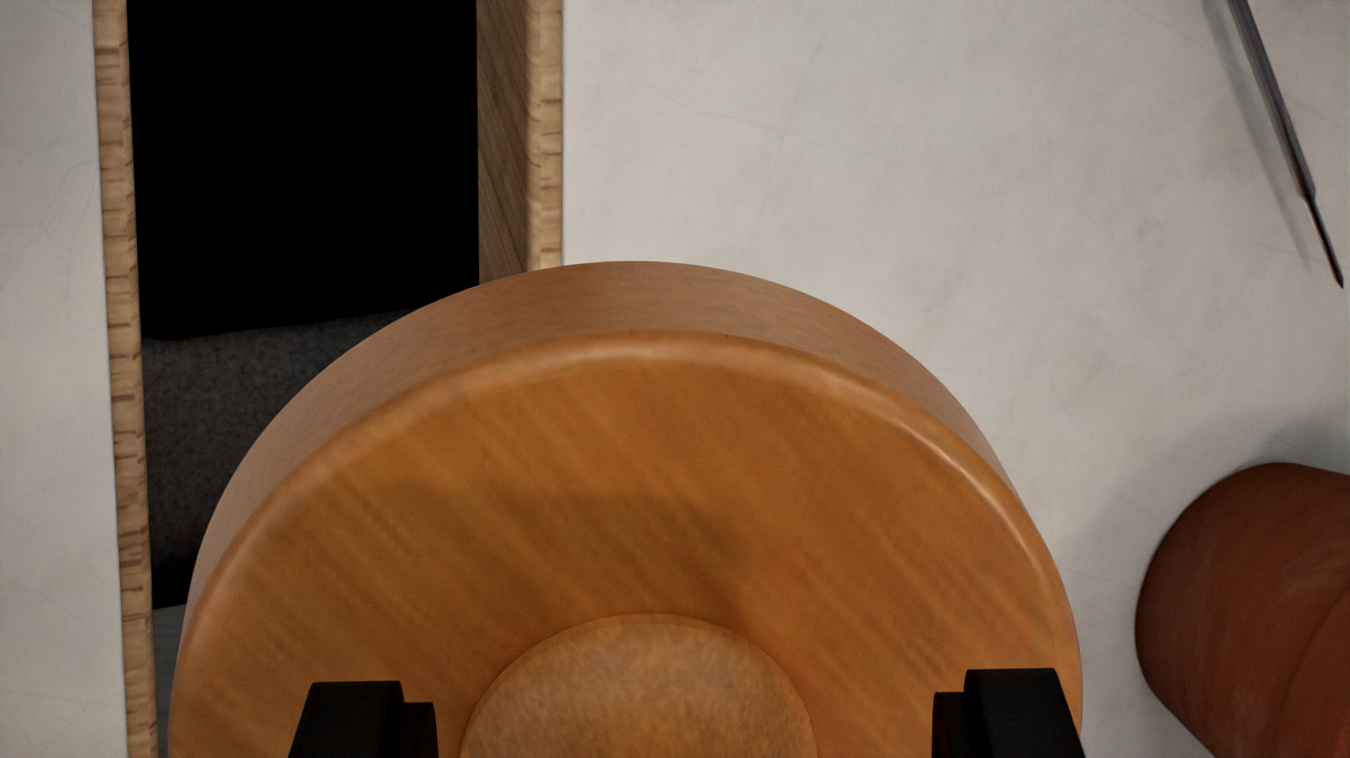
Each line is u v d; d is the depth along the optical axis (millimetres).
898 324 438
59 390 363
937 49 423
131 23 1087
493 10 396
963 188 435
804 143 415
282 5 1119
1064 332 459
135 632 383
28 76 345
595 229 400
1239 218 472
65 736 382
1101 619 489
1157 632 483
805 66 410
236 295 1155
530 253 398
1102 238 456
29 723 378
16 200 350
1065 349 460
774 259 420
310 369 1205
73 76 348
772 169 414
